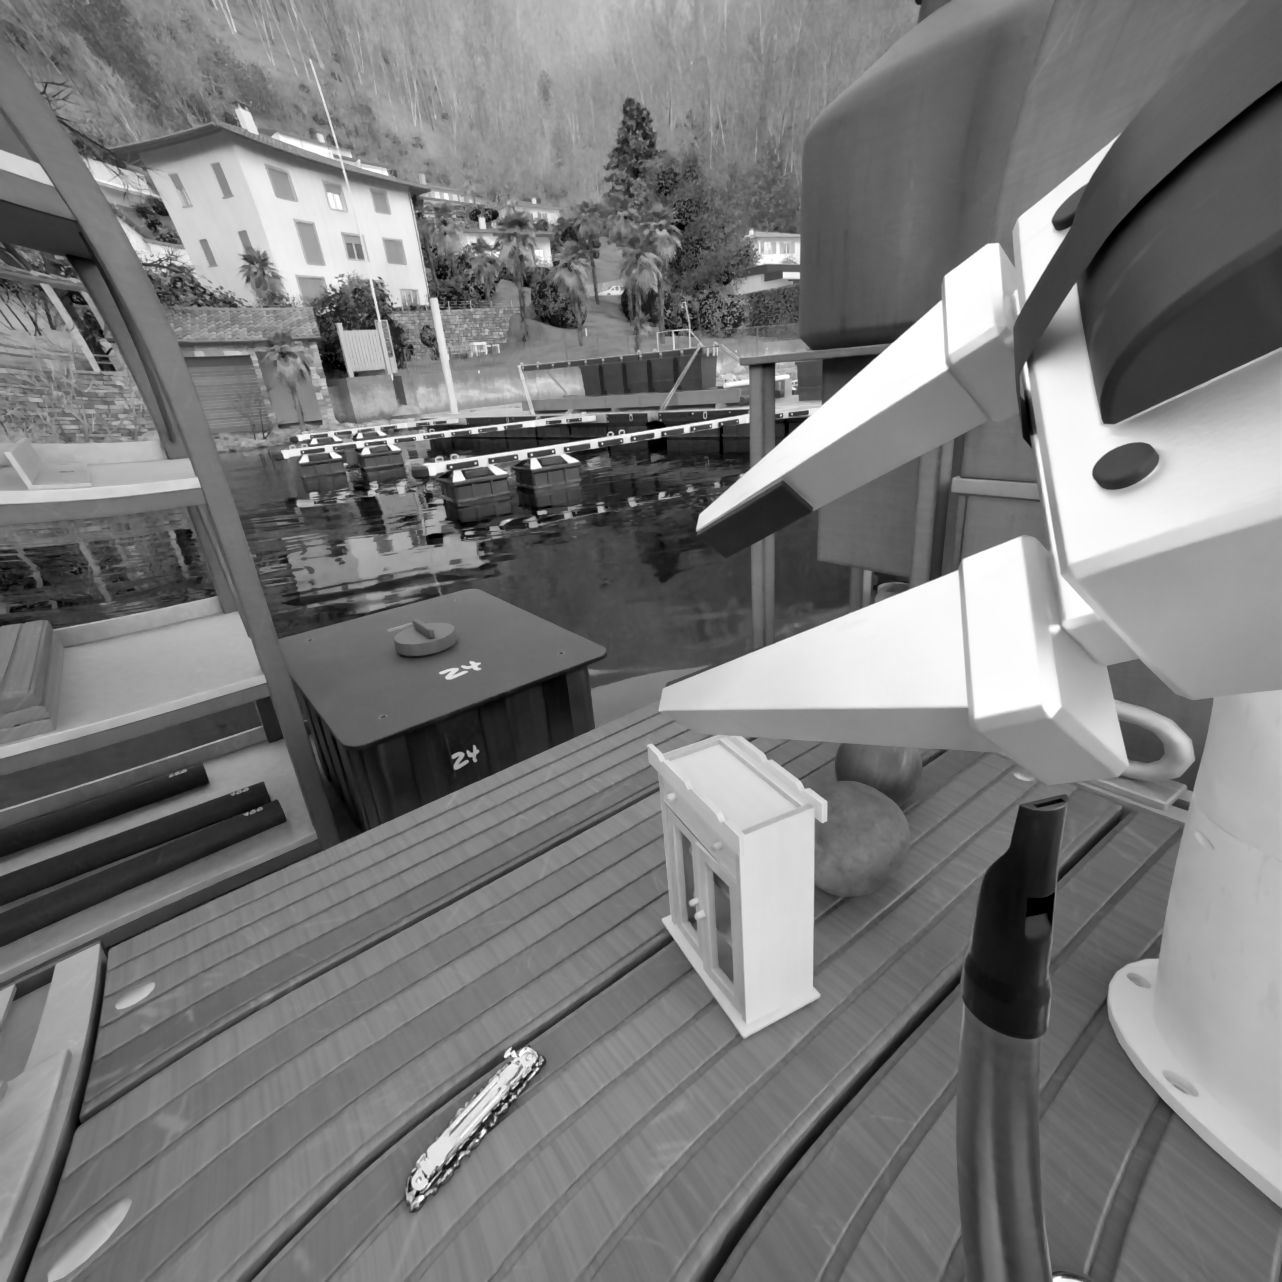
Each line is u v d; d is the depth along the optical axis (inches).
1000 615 3.93
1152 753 29.93
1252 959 13.06
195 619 64.78
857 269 34.78
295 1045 17.06
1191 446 3.28
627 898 20.49
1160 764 22.38
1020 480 30.69
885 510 43.51
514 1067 15.48
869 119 32.54
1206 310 3.18
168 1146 15.78
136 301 41.38
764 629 47.62
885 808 19.32
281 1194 14.44
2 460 55.88
